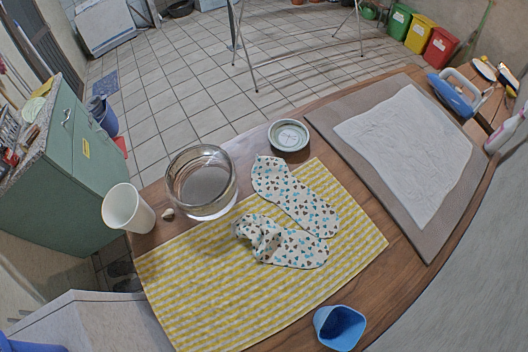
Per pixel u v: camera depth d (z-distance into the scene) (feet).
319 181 1.483
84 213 2.462
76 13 5.357
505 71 2.507
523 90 2.072
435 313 0.808
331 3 9.300
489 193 1.354
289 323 1.085
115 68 6.666
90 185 2.292
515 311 0.321
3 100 1.789
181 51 6.710
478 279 0.707
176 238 1.314
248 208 1.402
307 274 1.213
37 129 1.440
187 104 5.329
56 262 2.400
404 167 1.510
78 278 2.780
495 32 3.599
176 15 8.303
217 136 4.806
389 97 1.877
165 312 1.099
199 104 5.306
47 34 3.654
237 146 1.637
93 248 3.198
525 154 1.005
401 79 2.042
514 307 0.340
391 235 1.310
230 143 1.651
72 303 0.645
